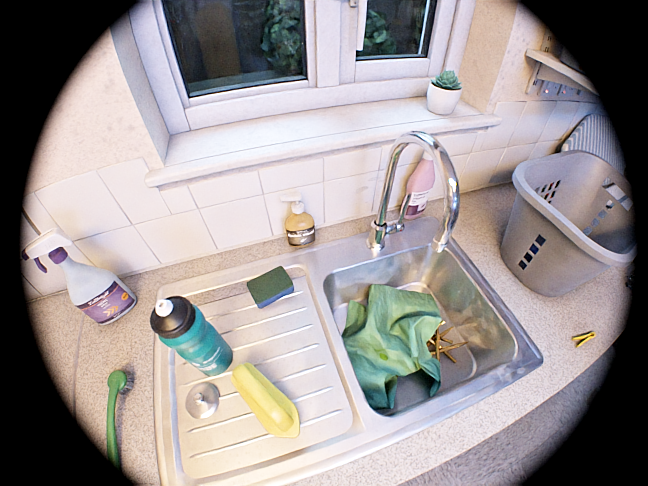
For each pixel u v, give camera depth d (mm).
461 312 717
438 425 455
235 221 669
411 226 779
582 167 661
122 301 570
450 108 646
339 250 720
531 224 553
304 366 533
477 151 772
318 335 575
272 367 531
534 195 507
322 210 741
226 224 666
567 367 507
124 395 478
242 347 555
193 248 686
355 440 442
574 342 542
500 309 603
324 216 764
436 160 393
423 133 417
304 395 495
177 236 641
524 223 573
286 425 414
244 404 484
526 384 493
